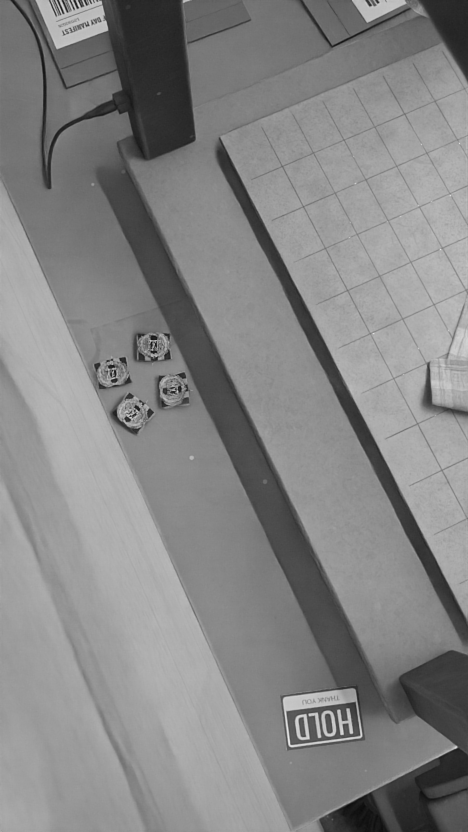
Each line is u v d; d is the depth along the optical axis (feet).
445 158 2.649
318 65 2.764
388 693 2.335
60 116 2.846
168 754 0.990
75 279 2.718
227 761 1.577
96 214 2.768
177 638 1.692
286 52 2.904
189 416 2.621
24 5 2.940
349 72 2.758
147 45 2.137
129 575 1.389
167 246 2.625
